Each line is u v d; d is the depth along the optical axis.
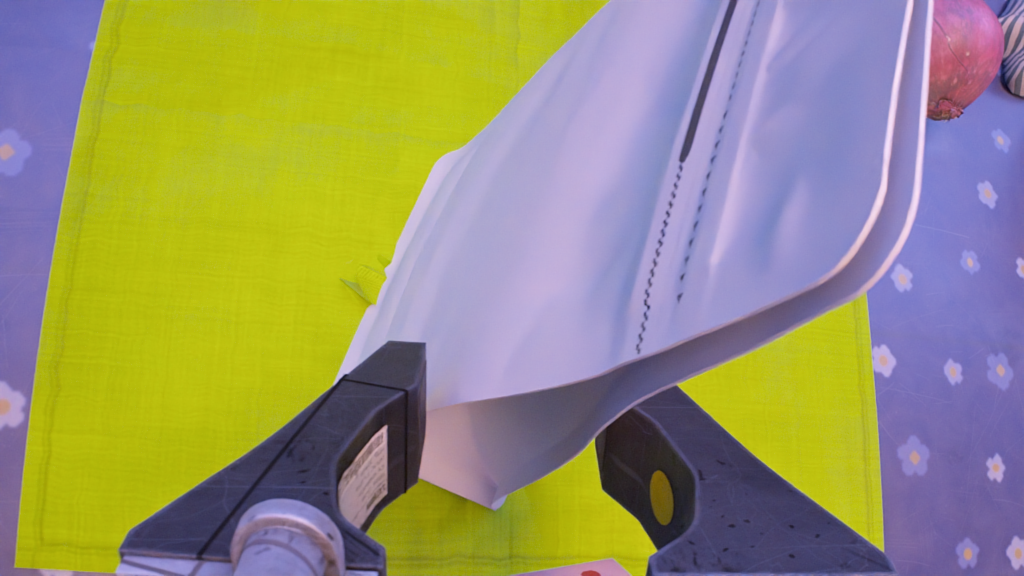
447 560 0.316
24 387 0.275
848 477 0.386
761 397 0.378
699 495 0.150
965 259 0.443
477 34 0.365
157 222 0.302
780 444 0.376
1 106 0.289
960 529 0.405
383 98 0.344
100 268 0.292
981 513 0.412
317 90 0.335
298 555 0.111
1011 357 0.441
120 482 0.280
